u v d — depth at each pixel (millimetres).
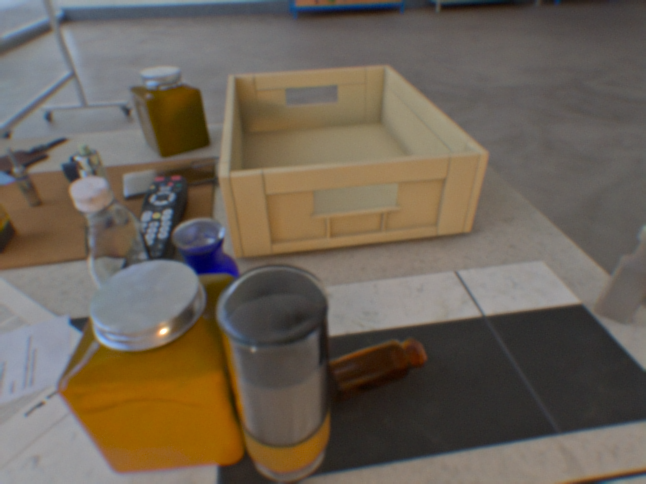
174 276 277
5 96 3562
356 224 503
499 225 557
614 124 2789
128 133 849
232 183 436
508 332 406
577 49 4530
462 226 520
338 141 761
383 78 784
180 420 267
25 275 493
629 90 3357
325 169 443
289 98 3394
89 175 528
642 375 365
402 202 494
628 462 308
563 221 1879
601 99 3200
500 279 468
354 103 803
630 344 394
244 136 789
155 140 728
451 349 390
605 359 379
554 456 312
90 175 528
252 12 7066
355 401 349
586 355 382
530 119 2900
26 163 724
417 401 348
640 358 381
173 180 599
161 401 253
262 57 4568
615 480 299
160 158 749
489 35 5256
